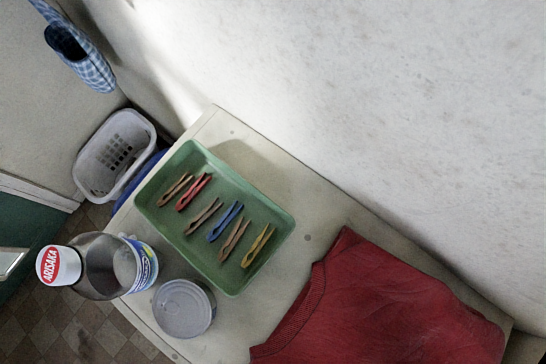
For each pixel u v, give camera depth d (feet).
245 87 1.081
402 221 1.112
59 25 1.821
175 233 1.202
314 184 1.295
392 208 1.082
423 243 1.131
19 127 2.211
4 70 1.800
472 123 0.476
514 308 0.943
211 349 1.032
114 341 3.111
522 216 0.535
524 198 0.492
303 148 1.204
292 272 1.157
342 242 1.100
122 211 1.249
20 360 2.923
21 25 1.722
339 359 0.965
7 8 1.585
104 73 1.820
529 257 0.624
